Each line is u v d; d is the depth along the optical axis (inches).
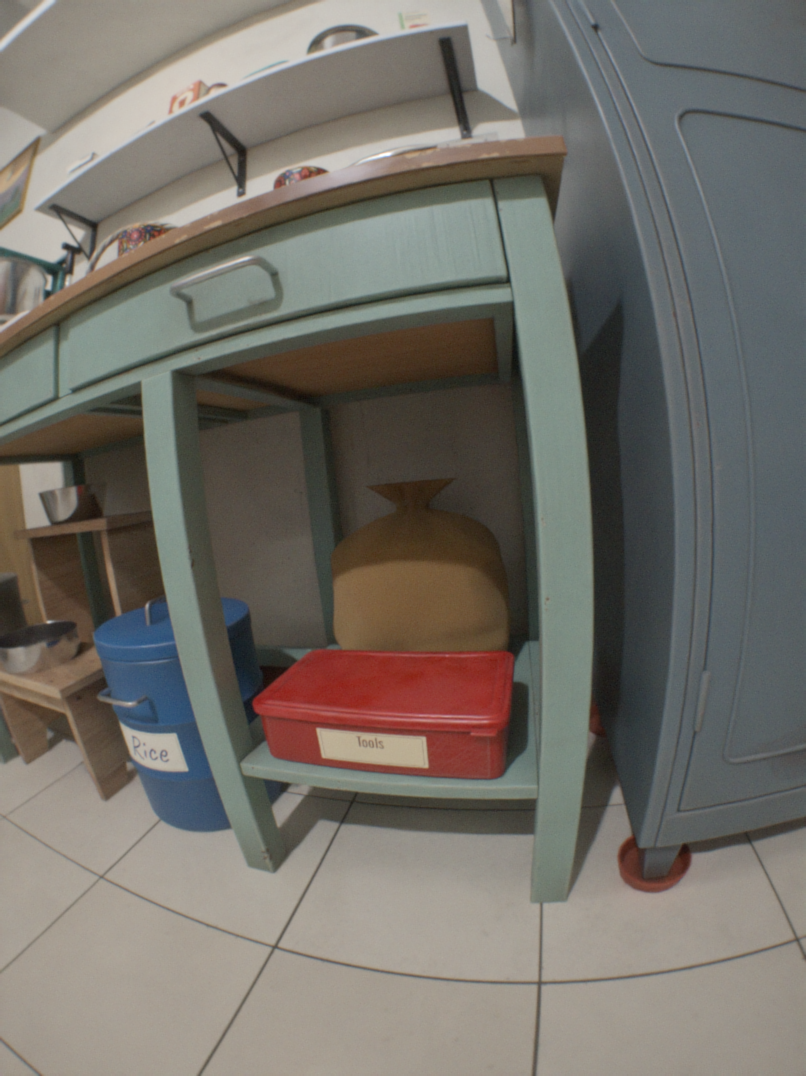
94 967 11.24
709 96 9.54
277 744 18.70
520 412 28.63
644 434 15.21
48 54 23.08
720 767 13.41
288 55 29.62
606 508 23.27
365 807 25.27
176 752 21.66
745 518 12.23
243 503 37.21
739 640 12.75
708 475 12.33
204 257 15.10
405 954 14.25
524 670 26.13
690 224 11.08
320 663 22.72
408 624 25.11
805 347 10.75
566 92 13.38
